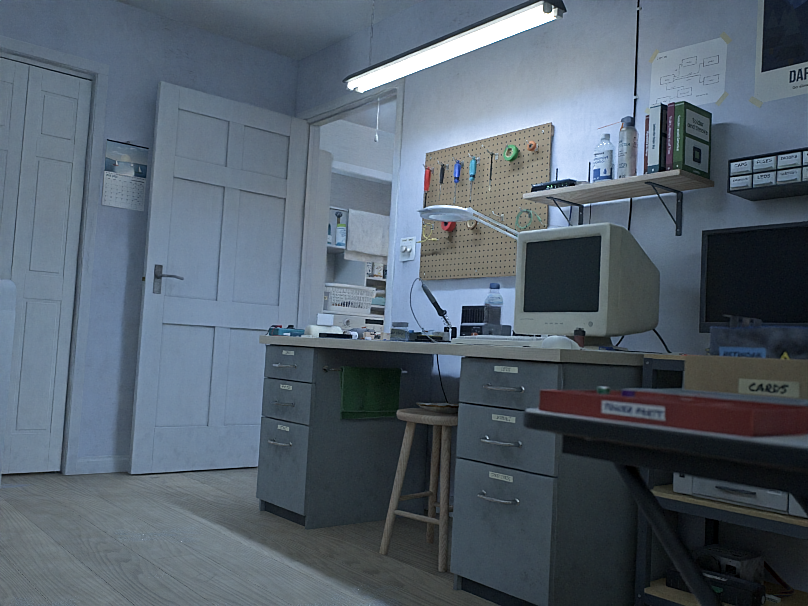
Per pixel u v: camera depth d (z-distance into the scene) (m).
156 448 3.933
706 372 0.993
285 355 3.132
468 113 3.454
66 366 3.830
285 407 3.098
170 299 3.991
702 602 0.709
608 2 2.901
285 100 4.613
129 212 4.005
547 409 0.804
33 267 3.739
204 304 4.111
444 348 2.363
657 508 0.758
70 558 2.404
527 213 3.100
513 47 3.269
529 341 2.132
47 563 2.339
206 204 4.140
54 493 3.341
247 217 4.296
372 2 3.830
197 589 2.175
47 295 3.778
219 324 4.165
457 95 3.522
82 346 3.834
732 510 1.950
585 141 2.931
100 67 3.907
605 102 2.873
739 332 1.002
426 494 2.784
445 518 2.503
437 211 2.694
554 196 2.781
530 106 3.166
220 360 4.166
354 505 3.084
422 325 3.580
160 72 4.121
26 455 3.708
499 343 2.214
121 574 2.273
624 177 2.567
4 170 3.668
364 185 7.192
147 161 4.065
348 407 2.990
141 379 3.888
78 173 3.878
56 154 3.813
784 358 0.954
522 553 2.086
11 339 2.566
